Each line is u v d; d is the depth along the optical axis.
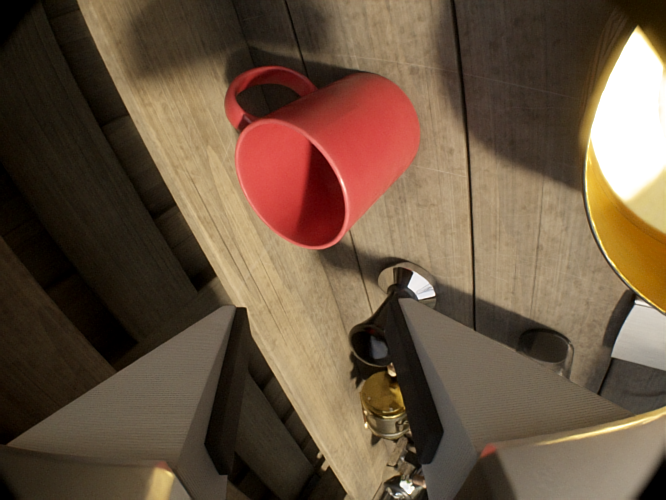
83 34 0.260
